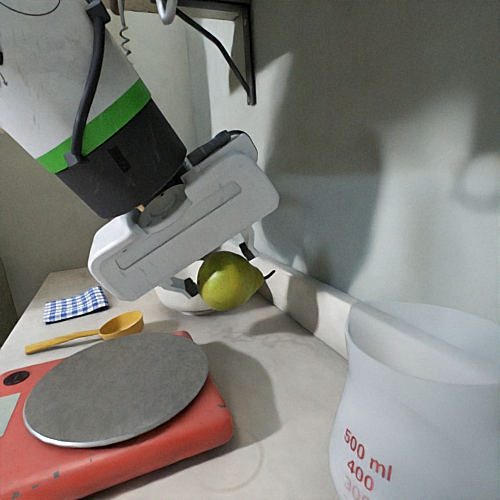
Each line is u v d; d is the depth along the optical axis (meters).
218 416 0.249
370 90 0.300
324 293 0.382
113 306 0.564
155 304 0.560
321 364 0.358
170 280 0.348
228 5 0.472
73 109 0.204
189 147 0.890
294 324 0.454
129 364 0.309
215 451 0.256
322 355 0.375
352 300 0.352
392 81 0.276
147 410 0.246
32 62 0.186
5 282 0.778
